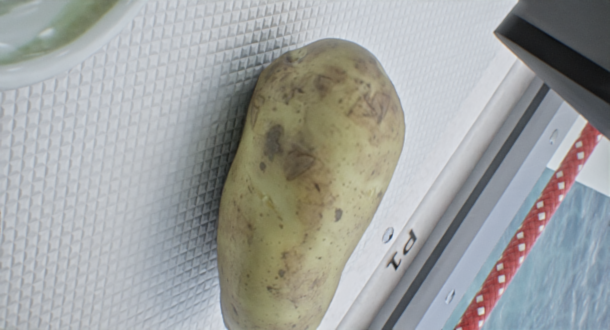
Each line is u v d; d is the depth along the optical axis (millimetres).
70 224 294
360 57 316
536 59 71
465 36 444
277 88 315
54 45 233
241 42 321
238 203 317
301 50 327
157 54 293
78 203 293
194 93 314
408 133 439
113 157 296
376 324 531
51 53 231
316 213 311
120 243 315
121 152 298
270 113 313
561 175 520
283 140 309
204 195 340
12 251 280
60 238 293
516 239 512
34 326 300
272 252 313
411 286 535
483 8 446
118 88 286
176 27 295
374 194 323
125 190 307
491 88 492
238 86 330
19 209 275
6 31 228
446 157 484
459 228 547
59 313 306
